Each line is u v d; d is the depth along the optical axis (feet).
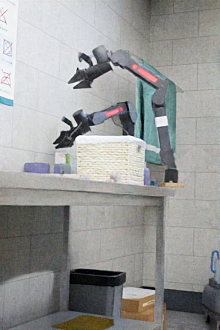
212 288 11.055
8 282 7.844
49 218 8.938
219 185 12.531
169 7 13.436
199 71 12.970
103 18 10.946
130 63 7.611
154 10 13.598
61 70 9.316
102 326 7.845
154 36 13.536
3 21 7.696
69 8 9.586
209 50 12.913
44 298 8.790
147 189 7.277
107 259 11.141
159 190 7.753
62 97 9.349
